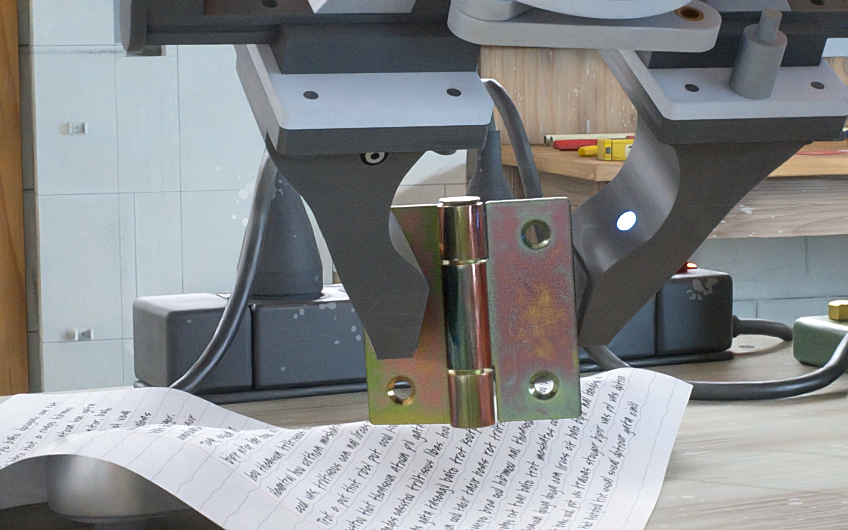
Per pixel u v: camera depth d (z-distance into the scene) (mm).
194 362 833
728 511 639
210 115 2698
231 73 2700
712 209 431
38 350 2772
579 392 444
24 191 2745
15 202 2725
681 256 439
